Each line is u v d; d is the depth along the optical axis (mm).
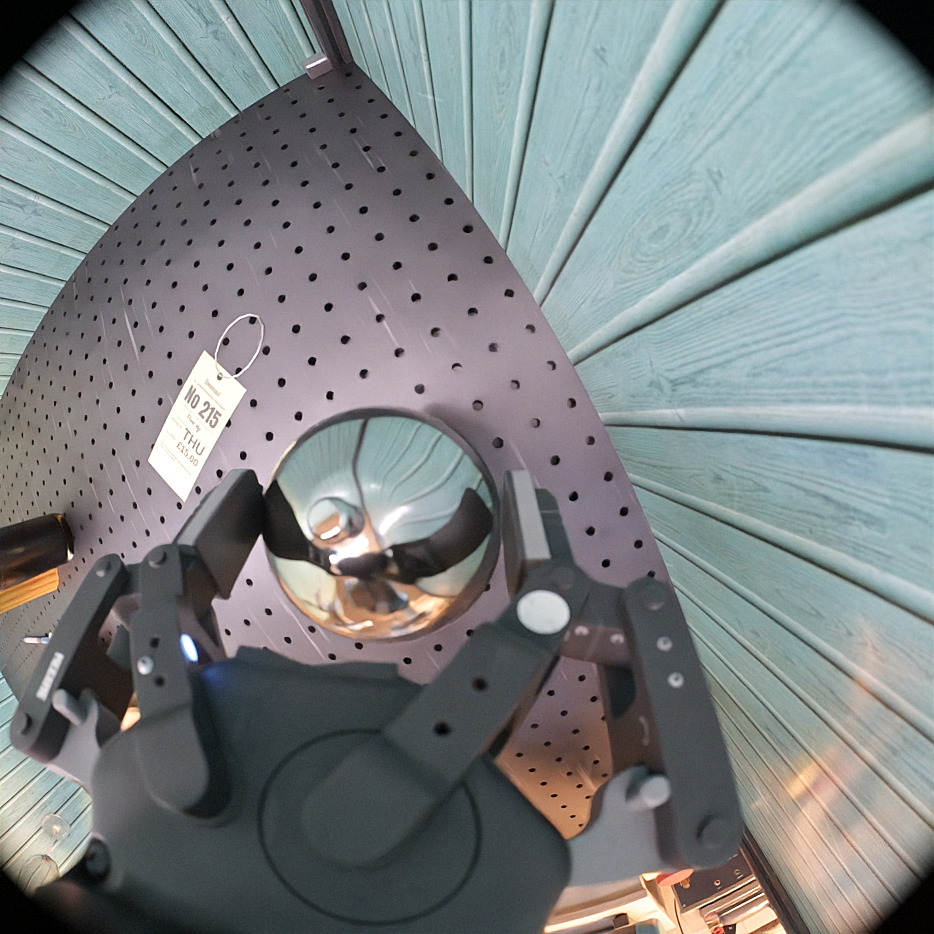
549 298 198
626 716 61
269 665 59
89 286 219
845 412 54
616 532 240
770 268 56
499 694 51
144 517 245
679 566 214
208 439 236
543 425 232
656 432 161
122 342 227
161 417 235
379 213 216
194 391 231
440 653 253
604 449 234
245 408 233
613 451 234
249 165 208
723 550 145
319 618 104
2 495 250
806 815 102
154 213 211
